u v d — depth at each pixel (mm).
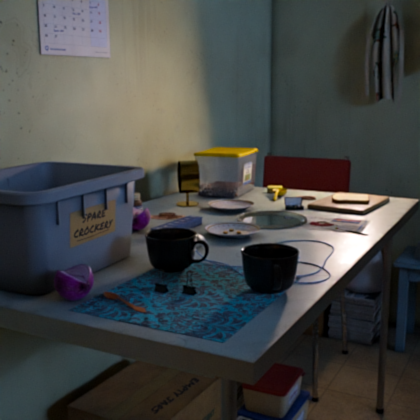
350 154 2899
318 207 1874
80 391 1897
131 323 1007
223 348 911
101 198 1255
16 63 1547
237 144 2740
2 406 1610
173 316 1034
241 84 2721
